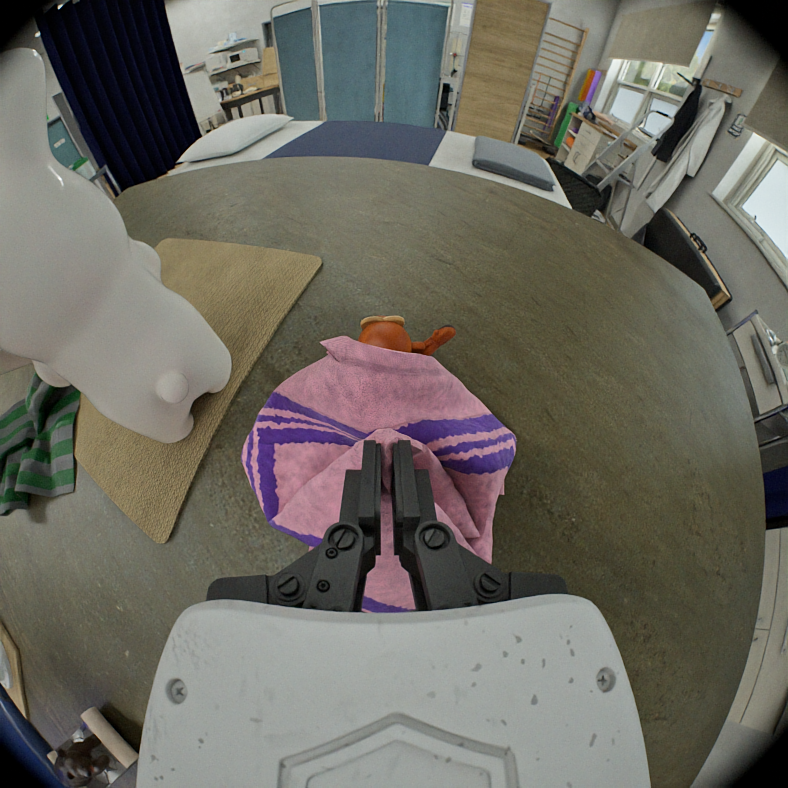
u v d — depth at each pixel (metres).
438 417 0.172
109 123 0.703
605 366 0.264
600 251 0.368
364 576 0.081
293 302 0.275
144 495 0.185
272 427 0.195
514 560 0.185
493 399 0.241
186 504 0.191
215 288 0.283
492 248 0.332
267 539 0.186
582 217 0.418
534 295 0.300
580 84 1.864
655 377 0.264
